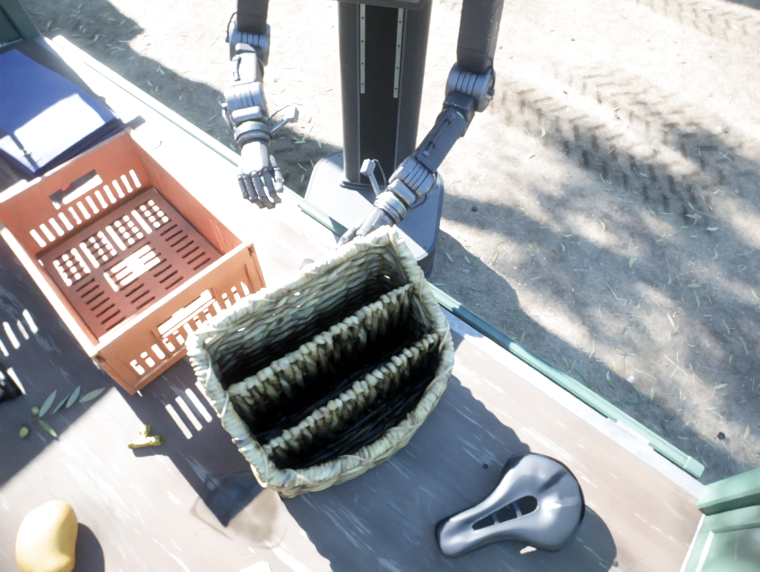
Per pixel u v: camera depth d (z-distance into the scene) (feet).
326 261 2.374
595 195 6.628
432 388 2.541
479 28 3.173
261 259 3.402
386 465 2.729
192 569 2.420
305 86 7.542
